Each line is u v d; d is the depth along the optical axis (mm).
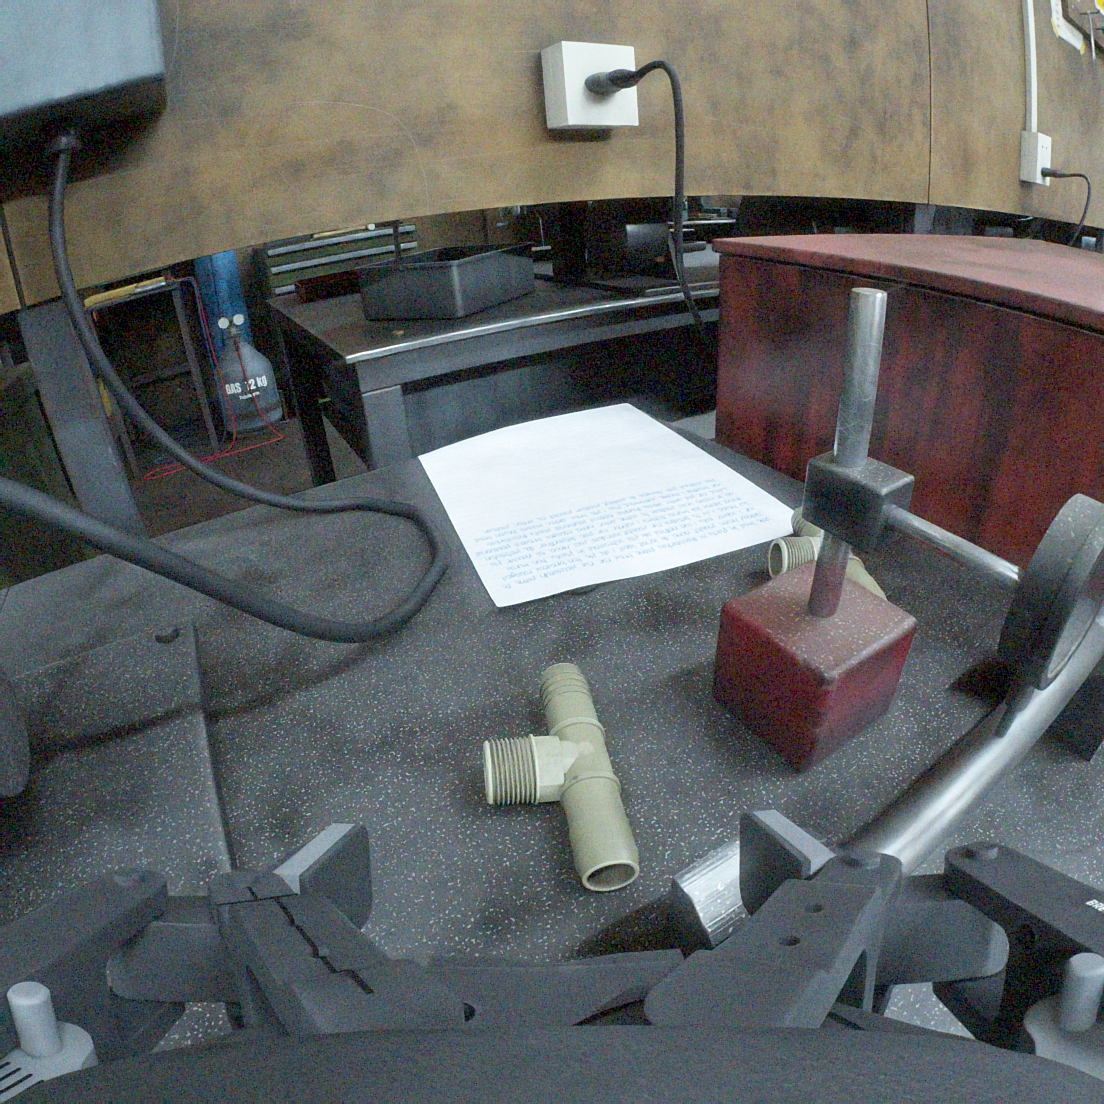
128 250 380
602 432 568
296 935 62
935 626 304
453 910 203
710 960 51
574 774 227
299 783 256
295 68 376
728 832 220
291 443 2814
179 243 395
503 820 236
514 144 477
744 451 569
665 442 538
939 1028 141
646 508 439
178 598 389
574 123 457
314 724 287
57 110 257
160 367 3132
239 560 426
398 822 237
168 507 2344
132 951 76
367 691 305
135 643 330
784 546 336
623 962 68
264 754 271
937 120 691
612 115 467
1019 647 143
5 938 56
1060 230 1530
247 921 64
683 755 255
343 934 63
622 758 258
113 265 379
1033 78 742
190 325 3120
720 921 152
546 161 496
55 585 417
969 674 271
